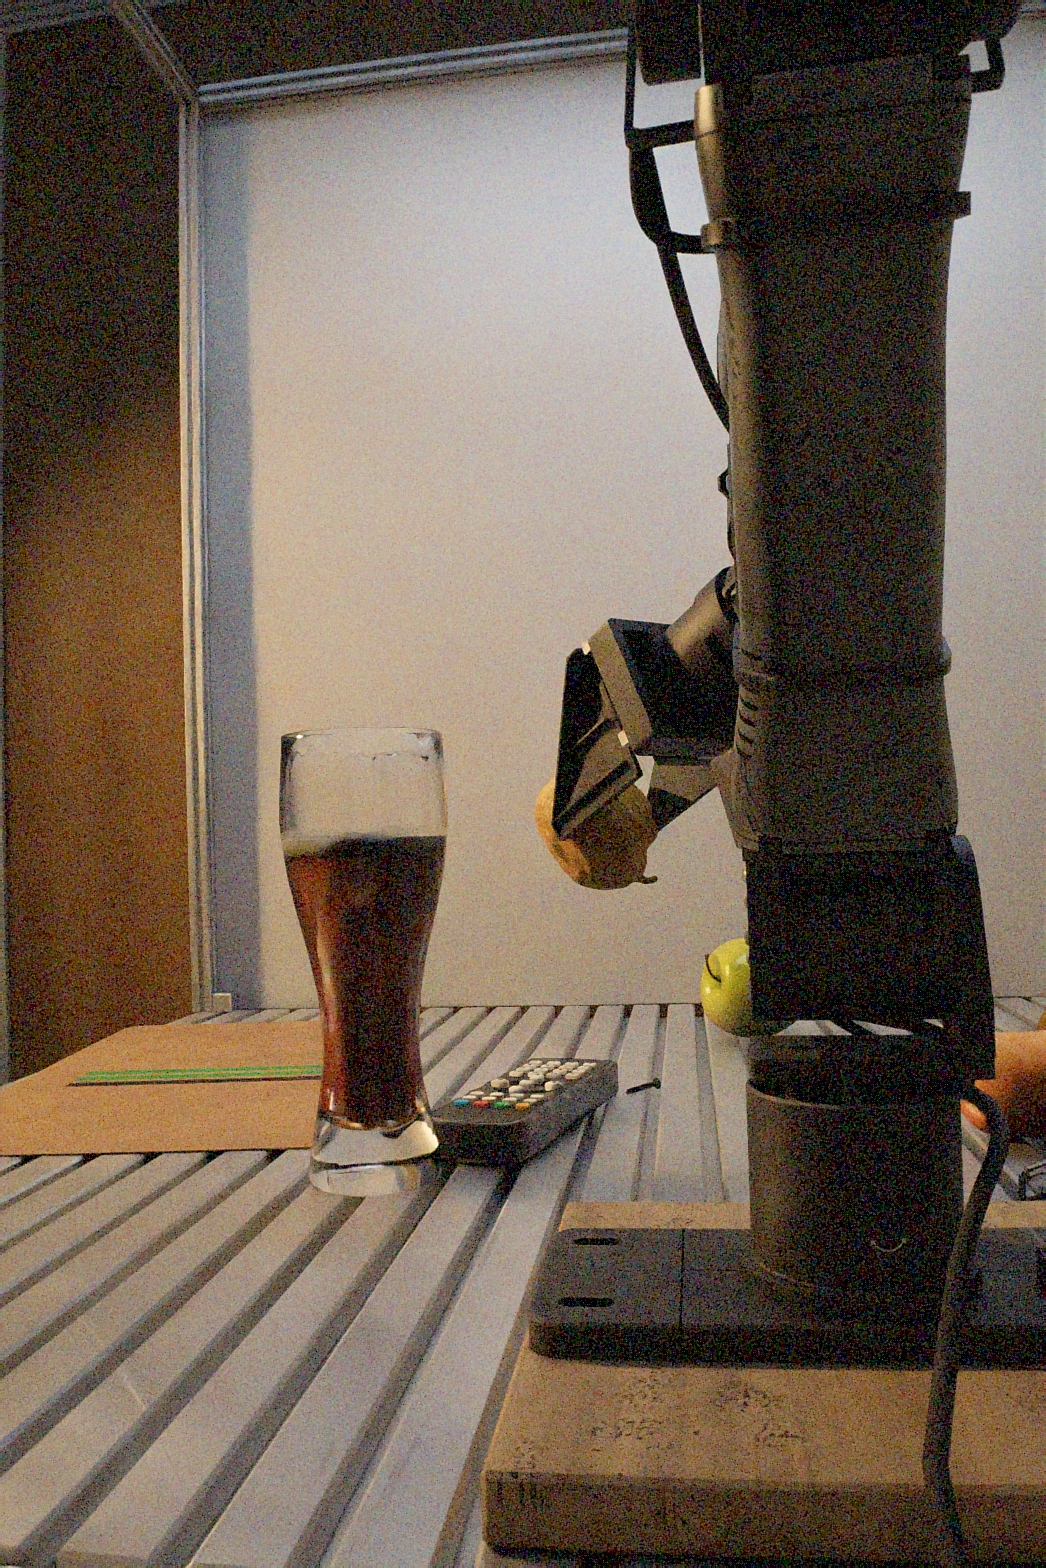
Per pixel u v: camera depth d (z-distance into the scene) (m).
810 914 0.325
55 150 1.407
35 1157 0.600
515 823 1.071
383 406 1.104
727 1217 0.412
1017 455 1.019
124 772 1.361
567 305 1.082
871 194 0.251
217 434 1.128
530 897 1.067
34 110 1.414
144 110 1.391
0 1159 0.584
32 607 1.387
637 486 1.066
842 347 0.267
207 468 1.126
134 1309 0.389
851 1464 0.246
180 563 1.360
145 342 1.378
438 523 1.092
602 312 1.077
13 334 1.406
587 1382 0.290
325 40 1.358
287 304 1.122
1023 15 1.024
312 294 1.119
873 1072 0.316
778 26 0.247
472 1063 0.817
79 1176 0.551
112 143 1.395
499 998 1.067
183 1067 0.814
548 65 1.088
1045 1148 0.555
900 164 0.247
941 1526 0.209
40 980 1.368
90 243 1.394
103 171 1.396
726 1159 0.548
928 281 0.260
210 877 1.104
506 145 1.097
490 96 1.101
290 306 1.122
